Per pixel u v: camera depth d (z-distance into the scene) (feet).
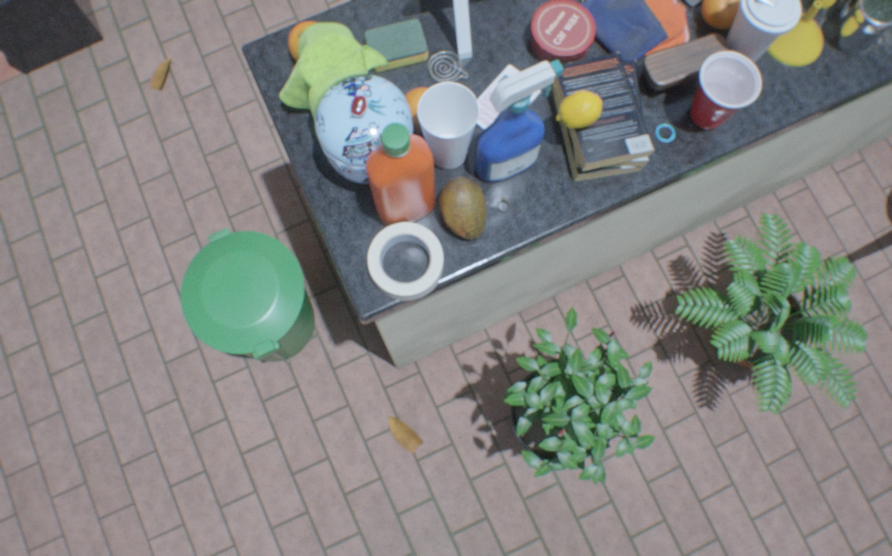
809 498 6.199
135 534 6.151
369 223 3.983
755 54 4.049
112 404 6.418
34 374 6.483
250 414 6.397
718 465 6.274
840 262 5.753
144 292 6.662
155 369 6.493
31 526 6.164
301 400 6.426
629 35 4.142
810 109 4.141
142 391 6.446
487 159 3.740
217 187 6.903
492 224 3.979
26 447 6.326
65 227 6.816
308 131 4.114
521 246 3.956
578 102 3.725
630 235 5.602
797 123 4.169
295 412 6.401
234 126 7.053
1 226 6.823
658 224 5.709
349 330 6.573
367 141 3.504
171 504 6.212
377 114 3.513
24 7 6.444
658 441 6.327
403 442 6.320
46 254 6.754
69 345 6.546
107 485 6.250
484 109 4.102
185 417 6.391
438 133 4.057
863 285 6.652
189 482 6.257
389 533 6.155
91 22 7.010
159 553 6.114
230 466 6.290
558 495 6.224
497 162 3.763
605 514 6.183
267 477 6.268
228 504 6.213
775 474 6.251
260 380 6.468
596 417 4.968
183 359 6.514
